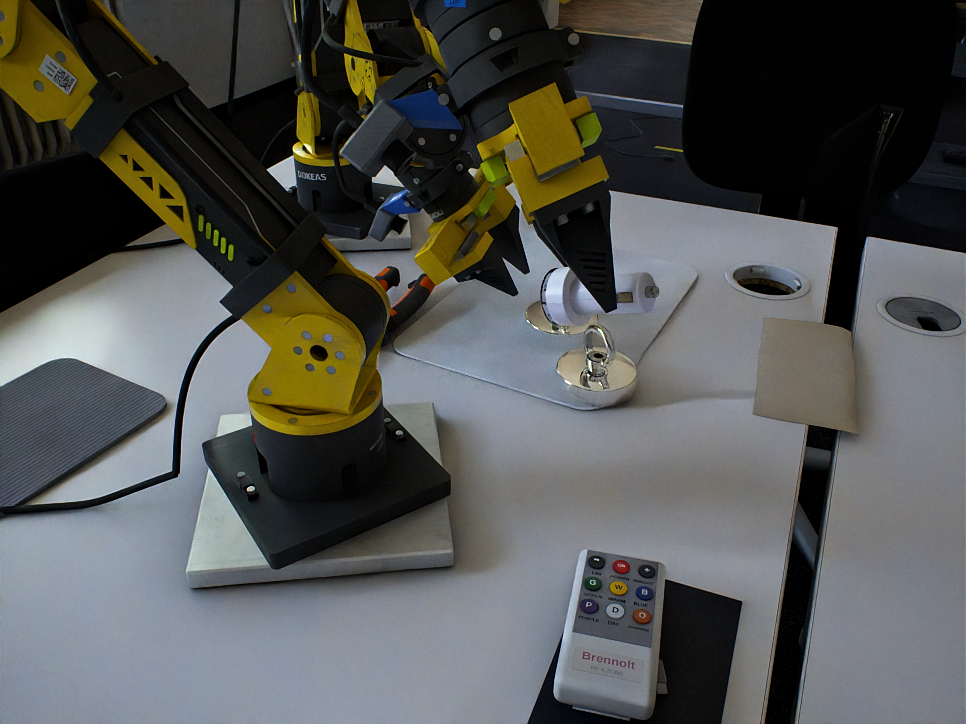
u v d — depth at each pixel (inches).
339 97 37.97
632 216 44.22
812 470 66.90
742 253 40.64
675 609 22.08
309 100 37.49
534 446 27.80
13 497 25.05
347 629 21.39
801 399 30.04
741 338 33.89
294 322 20.86
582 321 18.13
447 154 28.02
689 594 22.52
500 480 26.33
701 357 32.63
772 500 25.78
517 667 20.52
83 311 34.78
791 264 39.71
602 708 18.92
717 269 39.12
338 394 21.83
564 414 29.33
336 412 22.28
